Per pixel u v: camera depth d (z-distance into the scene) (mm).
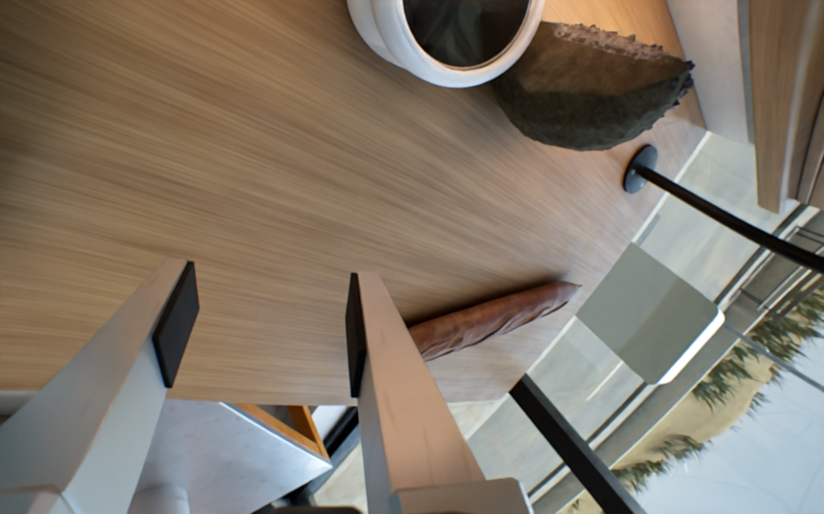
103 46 173
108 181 210
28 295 220
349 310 115
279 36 212
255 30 204
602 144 224
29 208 195
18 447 52
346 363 411
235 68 211
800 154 318
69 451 53
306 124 251
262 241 285
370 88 257
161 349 83
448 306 436
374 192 306
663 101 183
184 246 257
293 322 344
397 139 289
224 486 579
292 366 376
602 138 220
